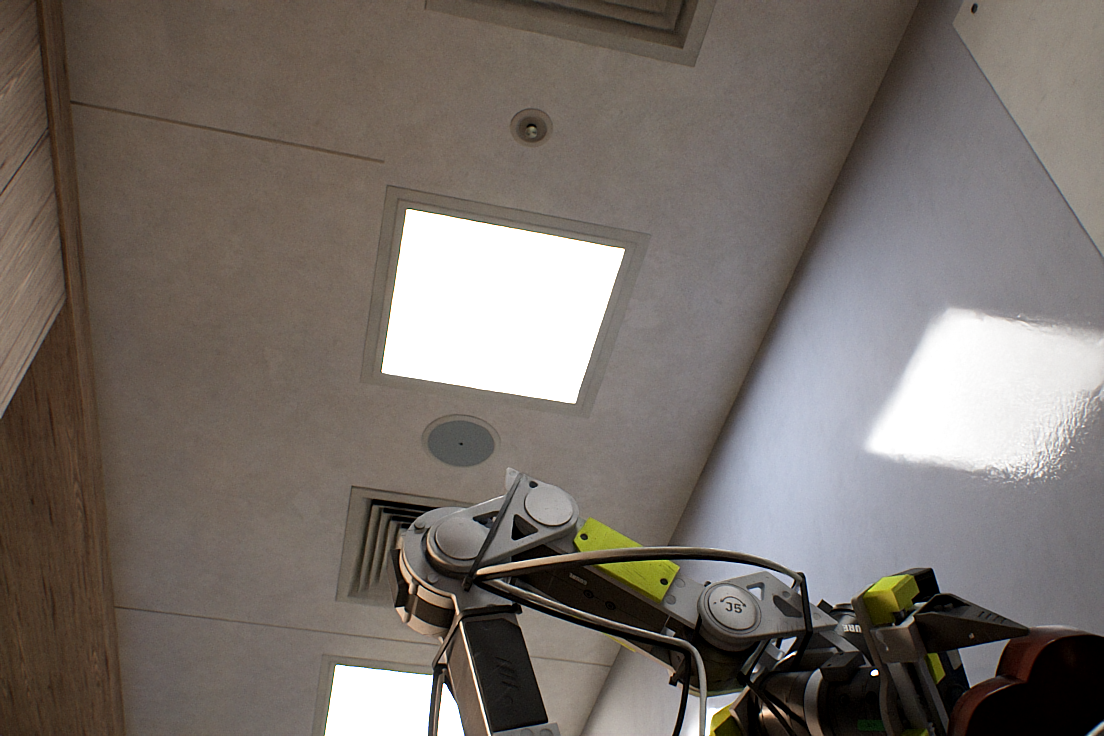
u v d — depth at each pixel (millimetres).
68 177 2469
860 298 2315
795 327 2670
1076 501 1494
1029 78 1778
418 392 3012
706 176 2552
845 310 2384
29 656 3677
